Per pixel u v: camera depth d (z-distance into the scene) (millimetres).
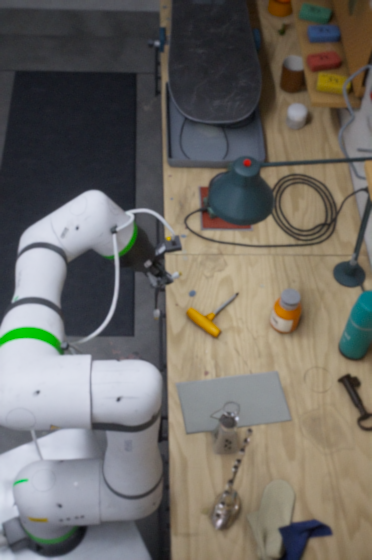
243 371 1969
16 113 3803
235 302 2095
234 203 1703
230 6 2642
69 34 4186
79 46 4141
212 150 2429
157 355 3036
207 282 2130
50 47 4124
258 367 1979
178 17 2591
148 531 2627
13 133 3720
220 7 2636
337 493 1790
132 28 4168
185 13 2606
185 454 1829
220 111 2379
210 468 1812
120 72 4031
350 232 2262
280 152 2444
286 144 2467
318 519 1752
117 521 1818
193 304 2084
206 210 2268
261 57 2720
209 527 1729
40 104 3849
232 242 2210
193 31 2550
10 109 3821
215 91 2399
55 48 4121
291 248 2215
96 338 3069
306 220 2281
